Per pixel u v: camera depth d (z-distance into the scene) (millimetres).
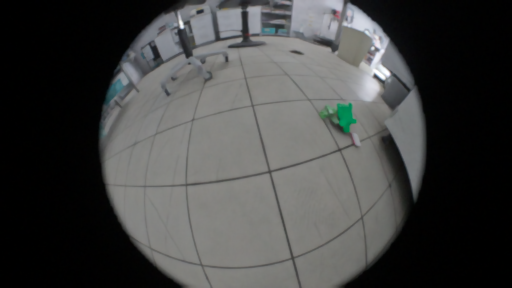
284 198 187
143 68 1312
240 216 169
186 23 990
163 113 323
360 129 276
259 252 129
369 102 388
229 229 153
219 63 560
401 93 260
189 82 443
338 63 746
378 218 123
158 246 89
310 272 91
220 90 364
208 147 242
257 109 303
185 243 119
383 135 253
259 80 395
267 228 157
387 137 230
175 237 121
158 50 1172
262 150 239
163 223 132
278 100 325
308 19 1507
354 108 335
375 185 176
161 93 436
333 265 89
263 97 332
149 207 142
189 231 138
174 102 355
